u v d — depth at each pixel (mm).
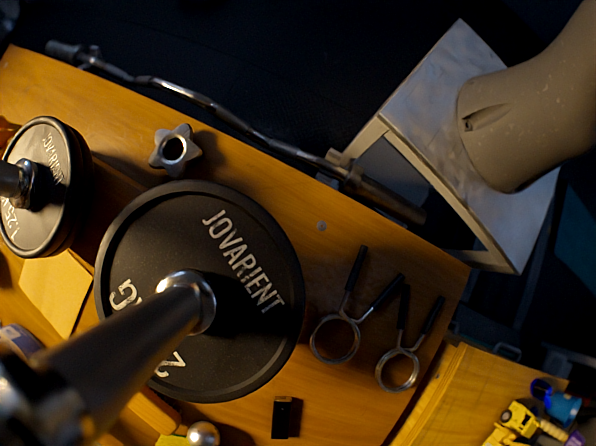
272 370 169
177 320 111
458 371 287
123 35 1126
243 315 173
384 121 392
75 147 168
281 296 177
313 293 294
